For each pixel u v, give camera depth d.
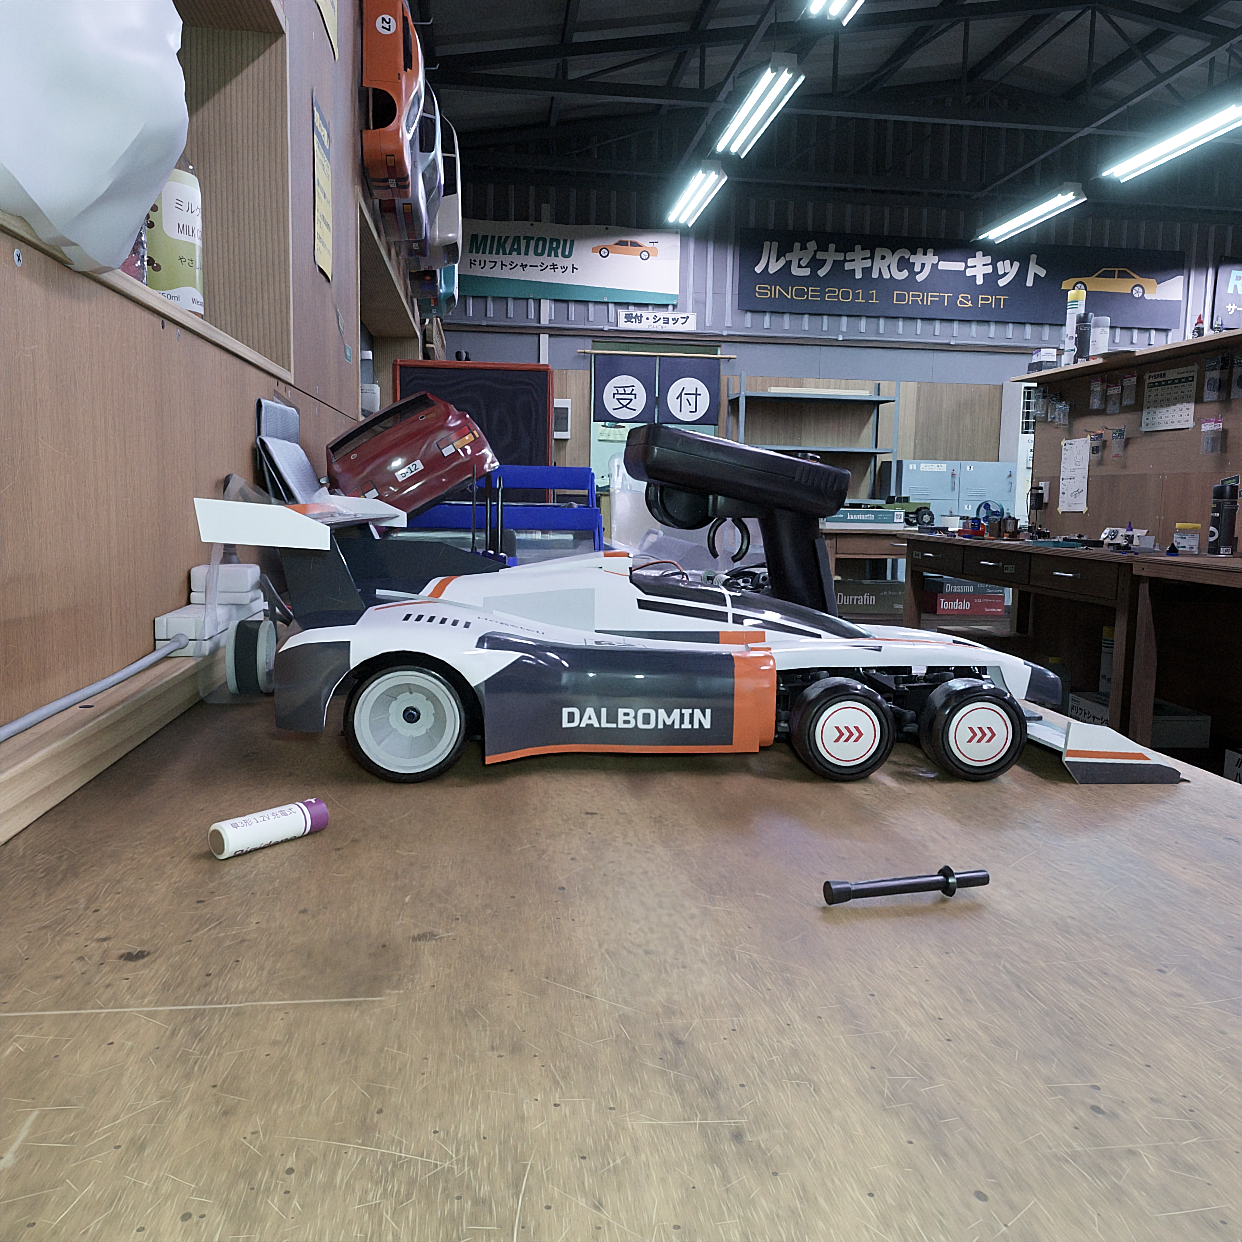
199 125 1.178
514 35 6.303
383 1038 0.289
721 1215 0.221
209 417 0.879
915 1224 0.219
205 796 0.510
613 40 6.271
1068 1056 0.287
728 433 8.321
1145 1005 0.317
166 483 0.762
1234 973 0.340
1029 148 8.371
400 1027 0.295
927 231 8.344
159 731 0.642
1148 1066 0.283
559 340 8.081
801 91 8.024
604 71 6.310
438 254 2.712
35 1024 0.293
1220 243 8.660
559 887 0.402
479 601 0.609
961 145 8.300
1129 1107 0.263
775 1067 0.278
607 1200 0.225
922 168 8.282
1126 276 8.543
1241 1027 0.305
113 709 0.564
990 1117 0.258
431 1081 0.268
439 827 0.471
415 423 1.251
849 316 8.342
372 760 0.533
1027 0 6.553
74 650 0.593
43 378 0.549
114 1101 0.257
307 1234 0.213
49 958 0.333
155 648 0.739
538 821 0.482
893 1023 0.303
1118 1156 0.243
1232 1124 0.257
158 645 0.734
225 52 1.172
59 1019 0.296
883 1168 0.237
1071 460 4.524
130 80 0.509
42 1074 0.268
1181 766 0.608
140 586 0.706
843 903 0.392
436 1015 0.302
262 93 1.182
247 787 0.527
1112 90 8.055
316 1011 0.303
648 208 8.053
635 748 0.560
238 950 0.342
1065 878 0.423
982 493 8.177
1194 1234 0.218
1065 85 8.210
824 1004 0.314
